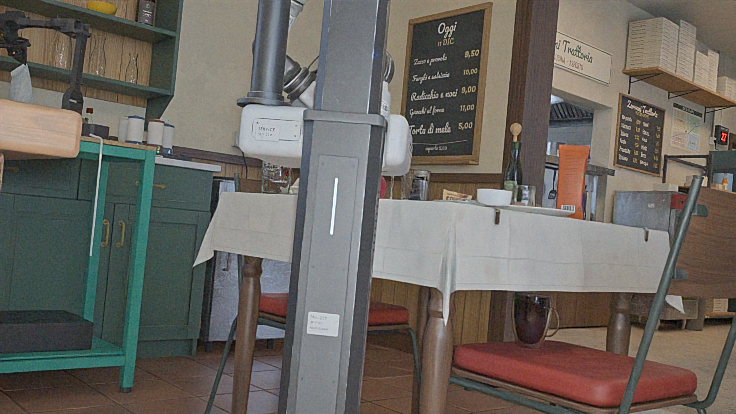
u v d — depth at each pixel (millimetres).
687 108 7720
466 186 3857
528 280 1387
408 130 1115
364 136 1050
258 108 1112
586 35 6379
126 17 3605
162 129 3376
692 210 1172
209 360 3361
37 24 2712
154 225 3243
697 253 1211
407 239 1341
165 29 3608
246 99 1112
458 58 3958
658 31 6603
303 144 1074
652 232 1747
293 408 1047
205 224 3404
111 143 2565
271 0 1128
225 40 3995
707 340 6036
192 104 3879
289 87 1365
